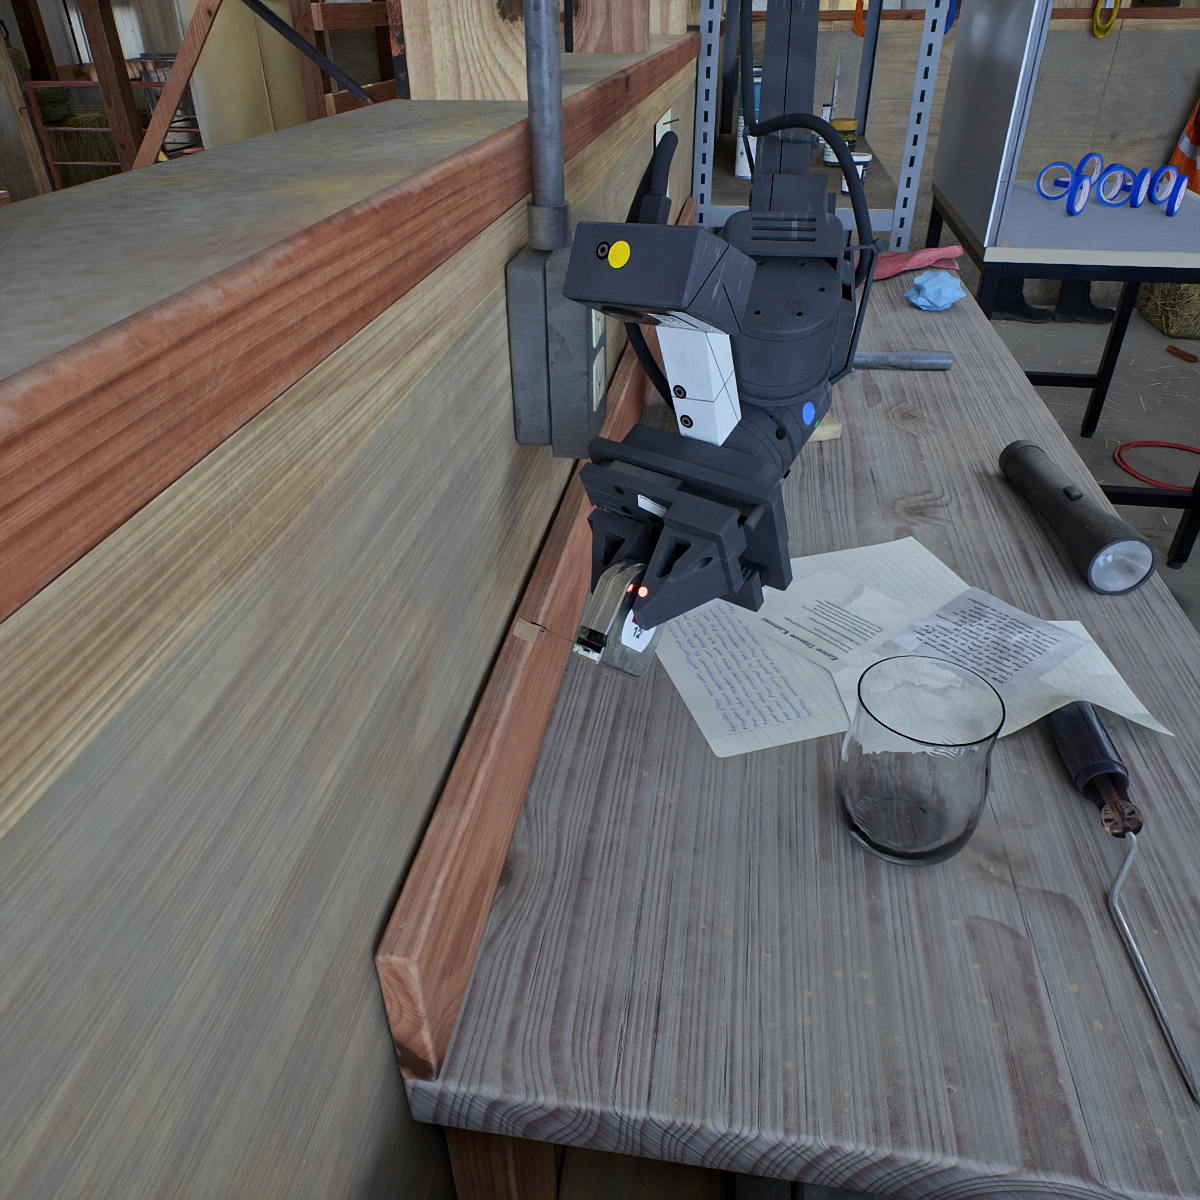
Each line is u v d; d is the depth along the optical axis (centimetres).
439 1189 52.2
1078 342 412.6
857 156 194.6
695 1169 102.5
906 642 69.9
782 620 72.6
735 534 41.8
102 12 363.2
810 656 68.6
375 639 36.0
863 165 196.0
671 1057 42.9
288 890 30.1
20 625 17.7
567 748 60.6
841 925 48.9
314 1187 34.1
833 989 45.8
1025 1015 44.5
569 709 63.9
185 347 20.9
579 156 69.4
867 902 50.2
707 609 74.1
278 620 28.0
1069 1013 44.6
